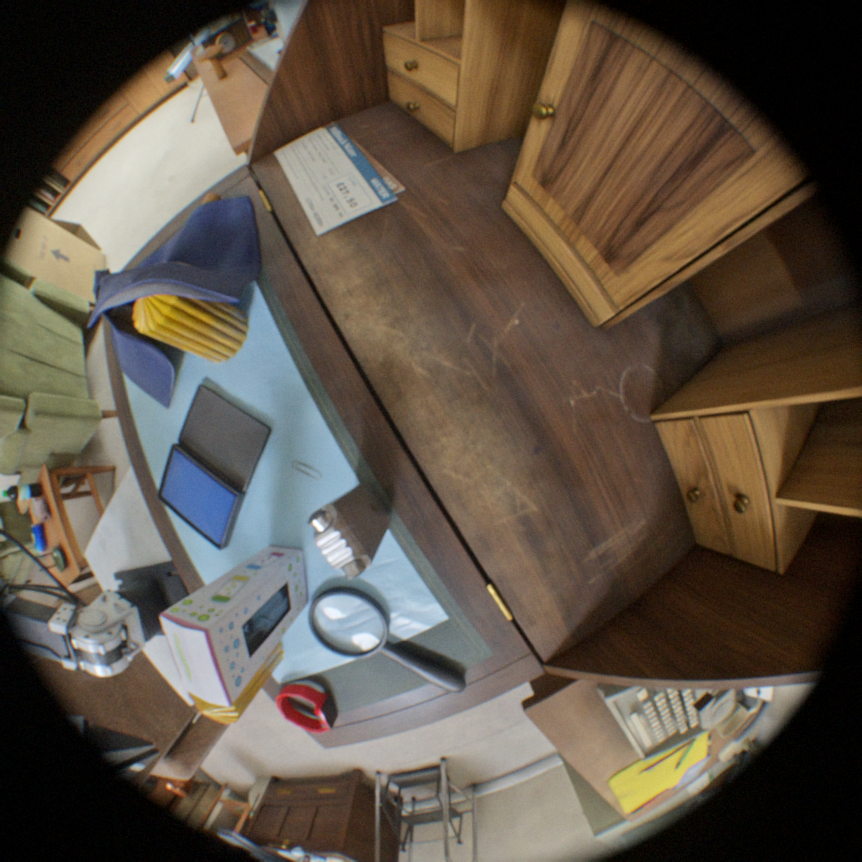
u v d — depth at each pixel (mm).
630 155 121
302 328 288
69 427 679
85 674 370
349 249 291
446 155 296
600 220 187
